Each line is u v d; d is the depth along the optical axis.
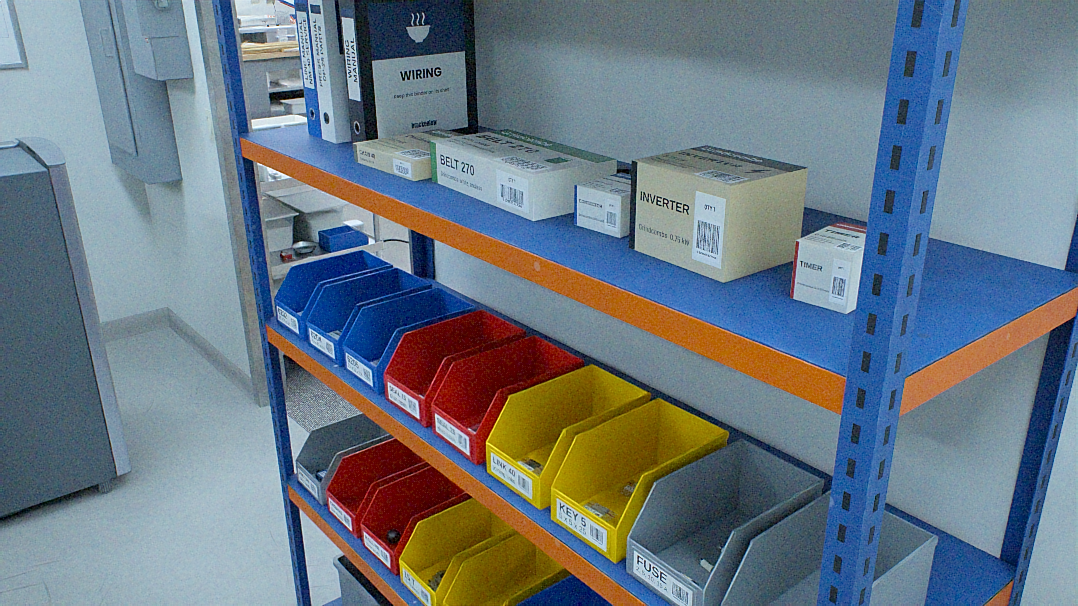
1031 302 1.021
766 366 0.929
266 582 2.706
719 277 1.090
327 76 1.793
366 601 2.261
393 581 1.897
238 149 1.924
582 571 1.296
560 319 1.963
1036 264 1.135
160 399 3.782
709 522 1.349
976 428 1.269
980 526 1.302
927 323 0.969
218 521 2.990
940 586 1.227
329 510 2.125
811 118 1.349
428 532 1.900
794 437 1.529
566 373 1.579
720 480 1.334
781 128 1.395
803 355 0.899
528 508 1.398
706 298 1.041
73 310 2.892
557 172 1.327
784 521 1.155
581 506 1.303
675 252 1.141
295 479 2.256
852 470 0.874
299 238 4.063
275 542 2.882
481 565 1.790
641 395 1.472
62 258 2.826
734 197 1.050
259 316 2.086
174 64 3.298
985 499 1.286
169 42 3.265
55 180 2.750
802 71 1.341
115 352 4.215
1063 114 1.083
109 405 3.054
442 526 1.921
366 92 1.707
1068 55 1.063
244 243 3.446
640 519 1.237
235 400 3.766
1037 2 1.075
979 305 1.014
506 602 1.659
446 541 1.941
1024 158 1.129
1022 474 1.226
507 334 1.766
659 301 1.034
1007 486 1.255
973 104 1.160
